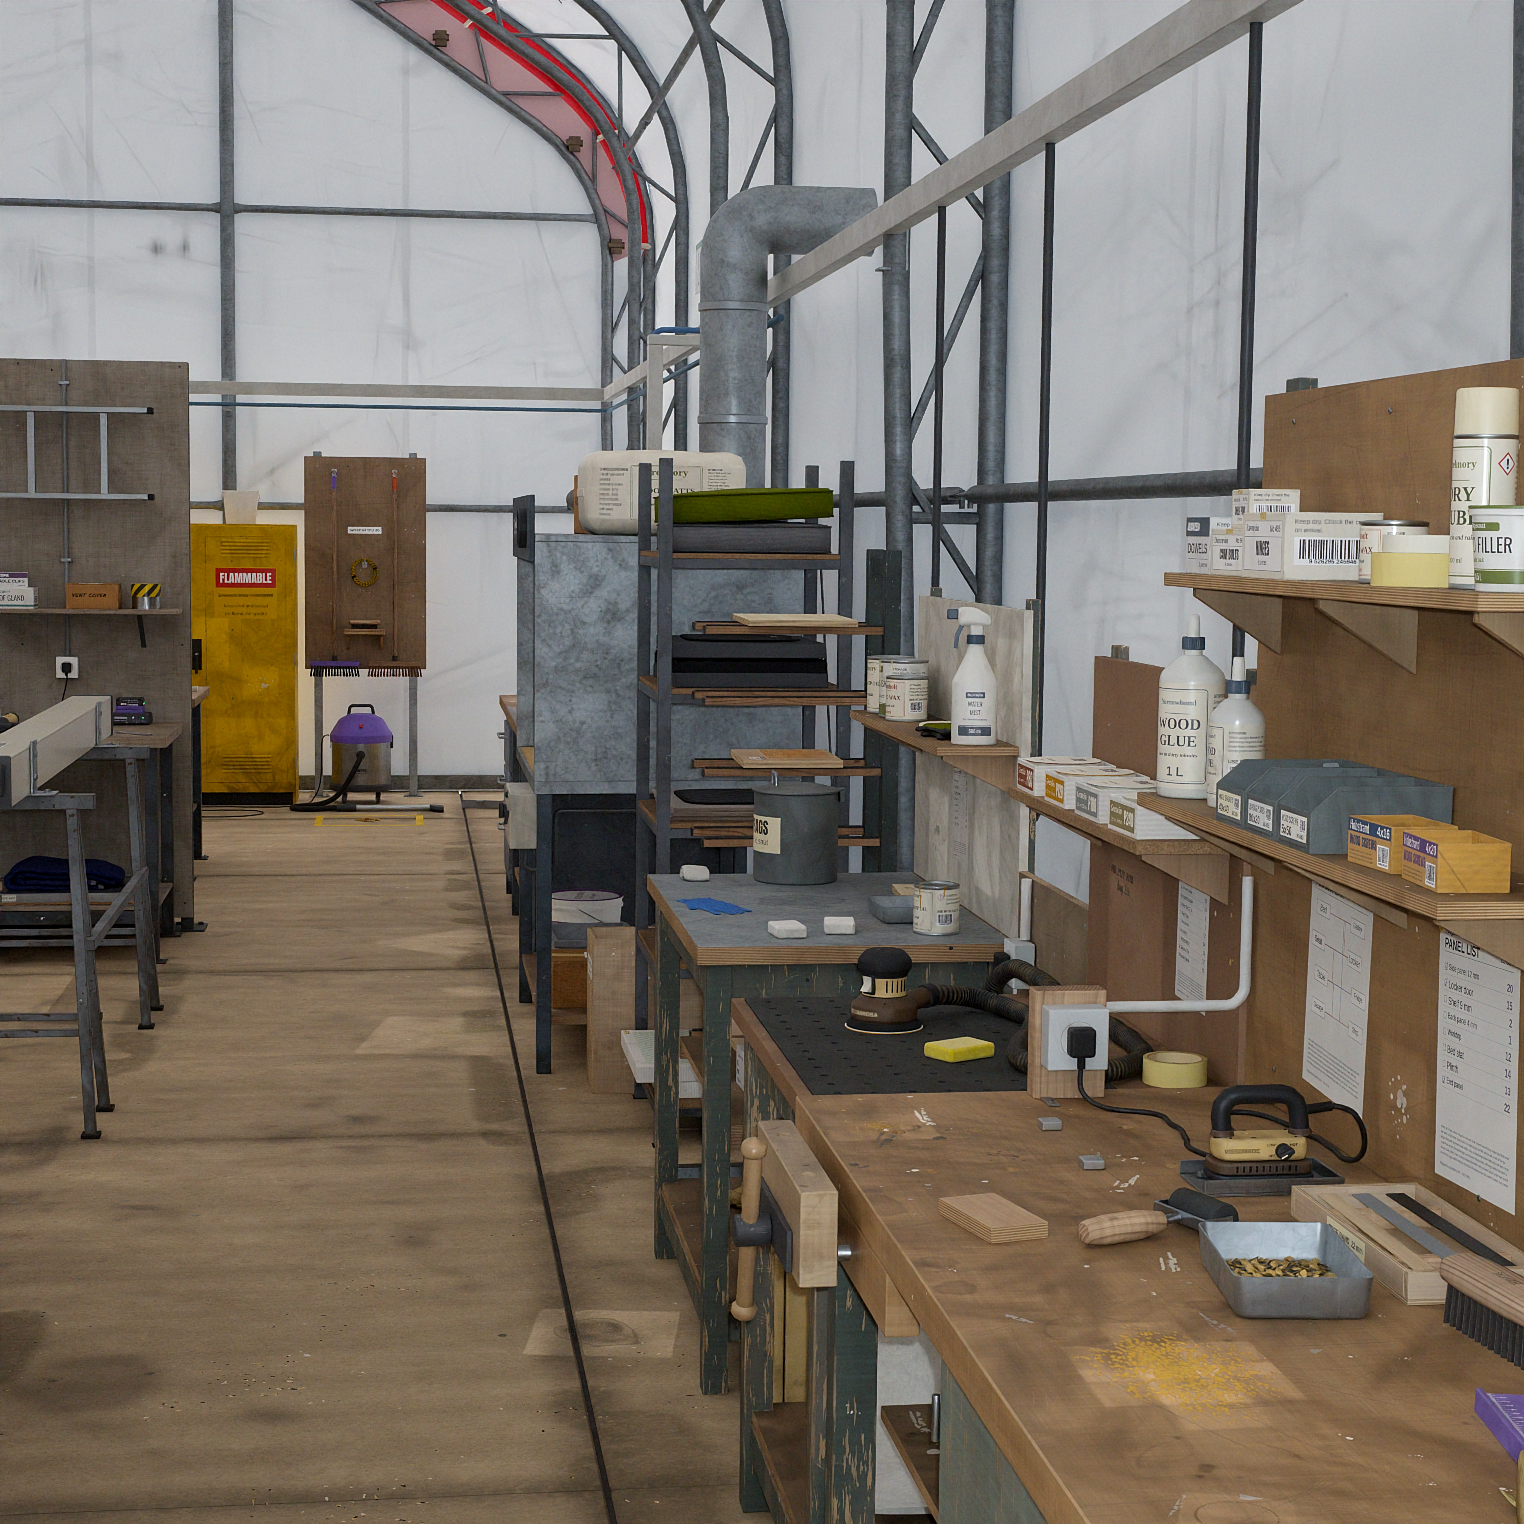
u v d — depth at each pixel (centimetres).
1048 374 493.6
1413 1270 255.1
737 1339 489.5
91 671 1014.3
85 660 1013.6
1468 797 279.7
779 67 1008.0
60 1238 589.8
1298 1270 265.3
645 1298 549.2
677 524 674.0
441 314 1555.8
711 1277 486.6
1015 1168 307.7
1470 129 371.3
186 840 1025.8
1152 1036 398.9
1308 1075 329.2
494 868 1229.1
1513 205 282.2
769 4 1005.2
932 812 564.6
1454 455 259.1
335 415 1552.7
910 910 508.0
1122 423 550.9
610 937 765.3
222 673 1477.8
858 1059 378.8
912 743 506.4
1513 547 246.8
